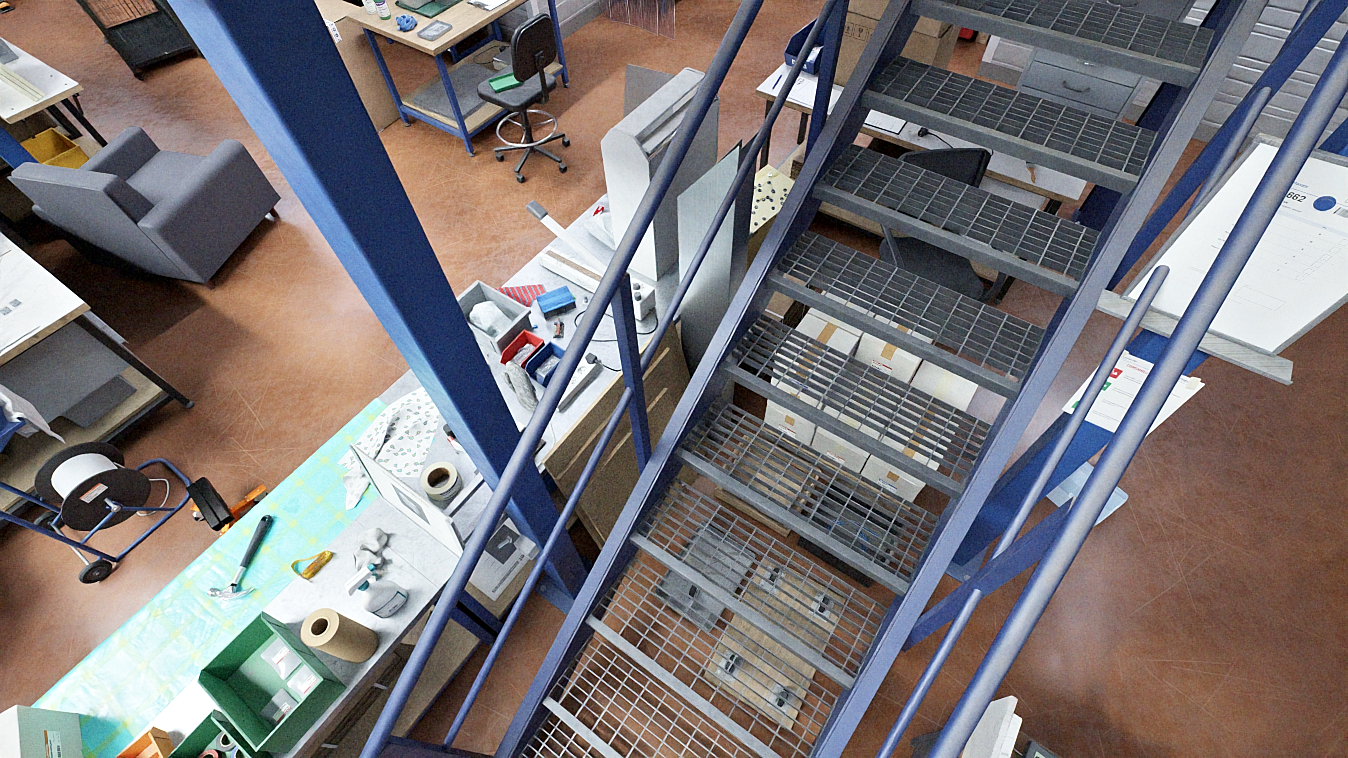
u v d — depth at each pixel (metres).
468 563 1.423
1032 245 1.911
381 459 2.231
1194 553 2.849
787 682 2.566
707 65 5.308
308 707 1.709
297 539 2.083
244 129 4.933
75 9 6.171
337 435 2.304
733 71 5.245
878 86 2.104
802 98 3.506
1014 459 3.139
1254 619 2.681
